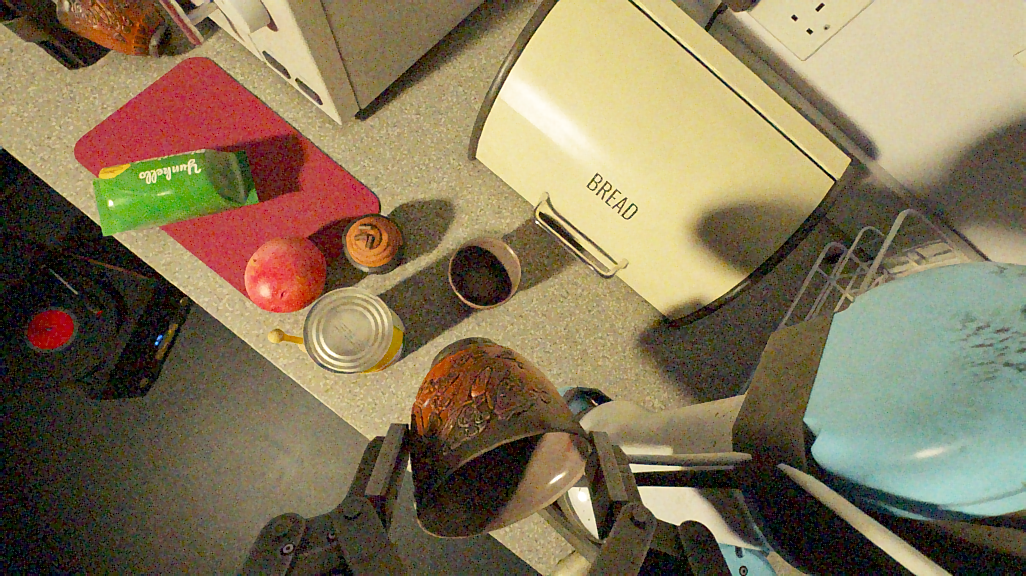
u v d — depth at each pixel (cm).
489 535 127.8
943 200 49.6
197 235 43.1
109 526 109.8
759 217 39.8
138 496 112.2
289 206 45.4
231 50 47.2
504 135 44.1
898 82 43.3
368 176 47.8
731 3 44.2
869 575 11.7
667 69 38.6
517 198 51.0
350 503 12.7
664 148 39.5
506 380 16.1
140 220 38.7
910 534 9.9
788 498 11.2
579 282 50.7
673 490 18.5
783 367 13.8
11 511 106.2
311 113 47.8
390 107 49.7
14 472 107.7
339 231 46.0
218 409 119.4
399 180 48.5
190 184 38.2
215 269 42.9
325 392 43.2
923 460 8.6
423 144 49.8
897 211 52.3
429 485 14.1
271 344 42.9
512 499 19.3
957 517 8.6
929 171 48.1
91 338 104.1
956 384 8.7
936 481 8.6
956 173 46.4
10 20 36.7
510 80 40.6
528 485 19.5
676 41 41.8
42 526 107.0
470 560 125.6
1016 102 38.6
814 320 14.5
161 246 42.4
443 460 14.1
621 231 44.7
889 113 46.0
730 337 53.5
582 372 48.9
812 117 50.0
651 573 13.6
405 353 45.4
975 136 42.6
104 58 44.4
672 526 14.0
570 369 48.7
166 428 116.1
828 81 47.4
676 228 42.0
